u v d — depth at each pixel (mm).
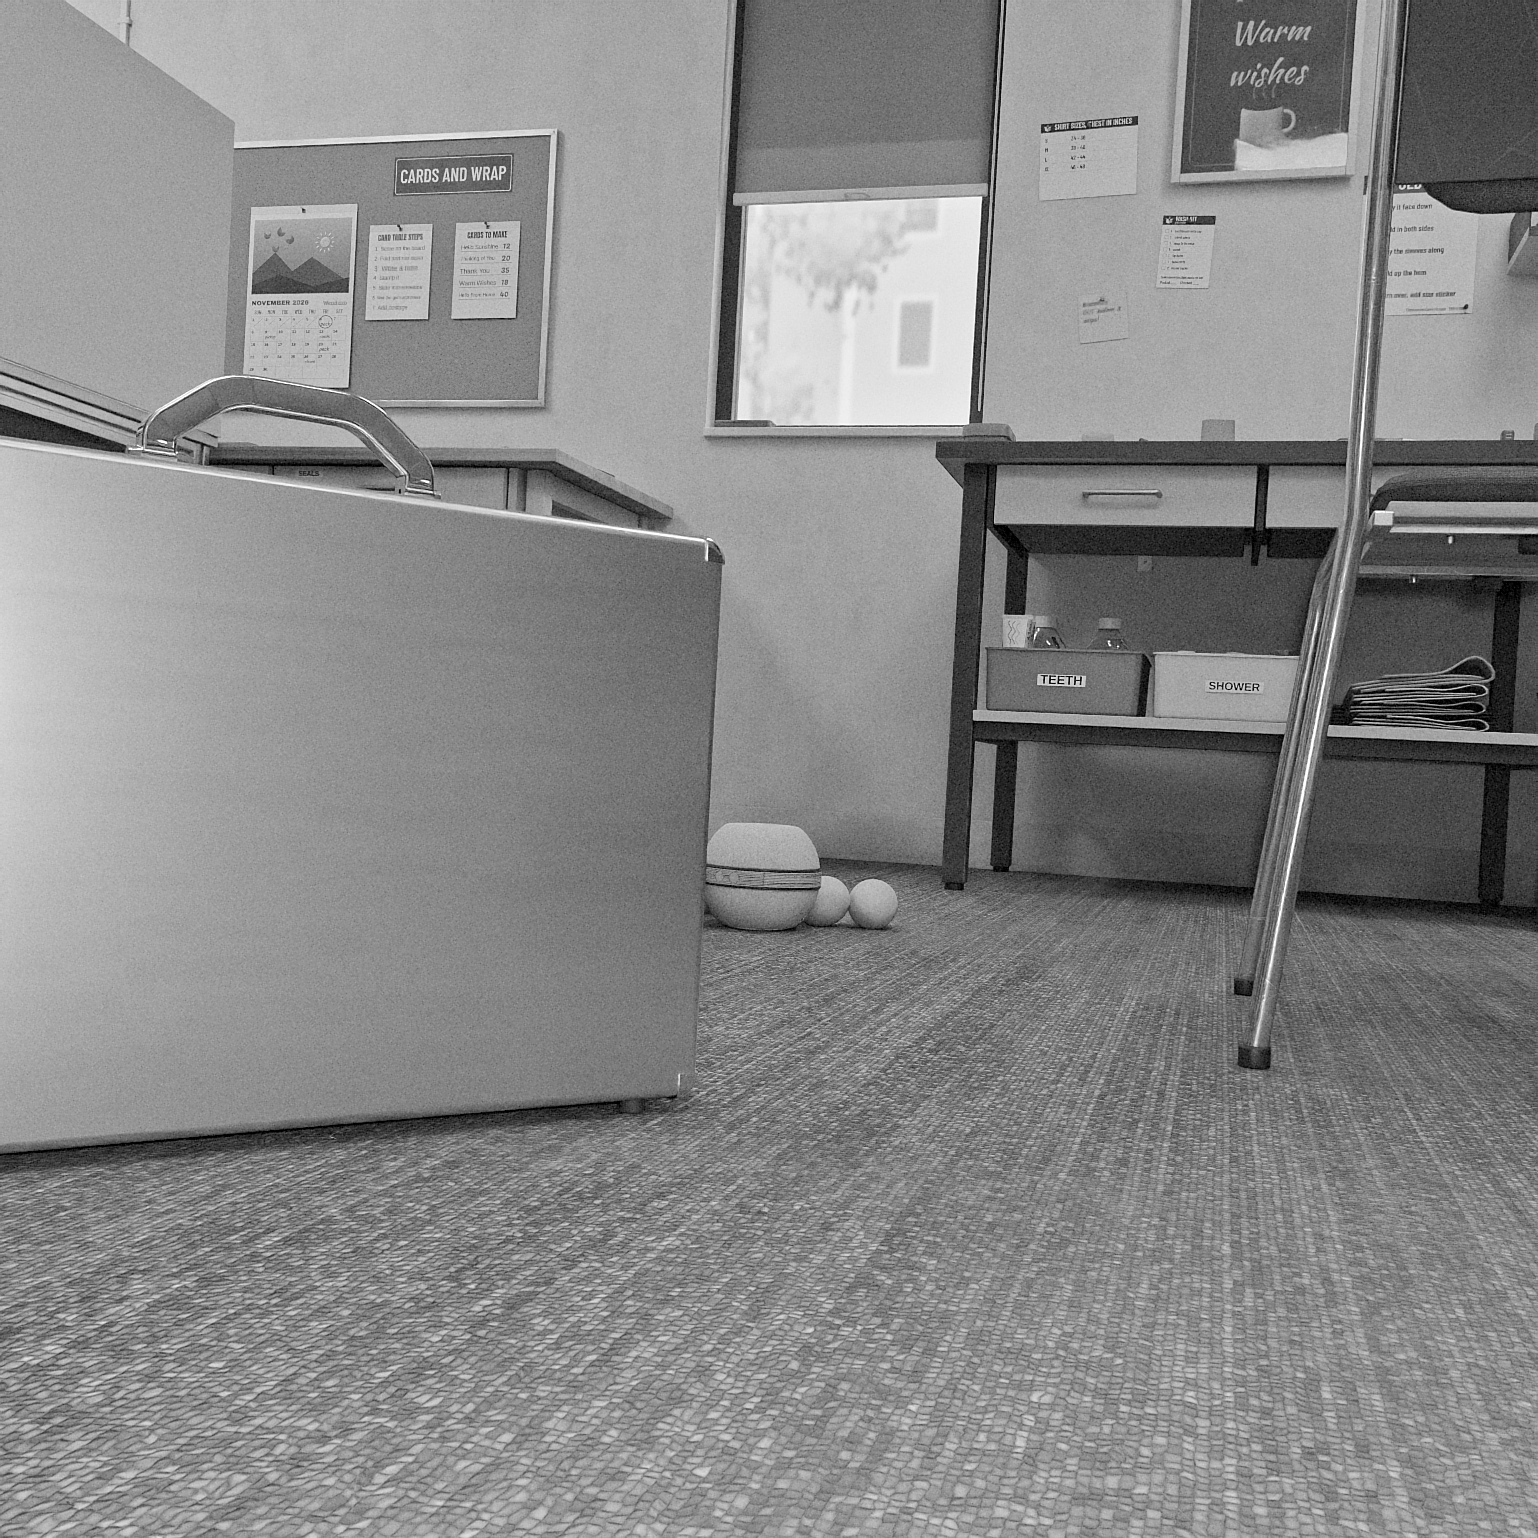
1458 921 2807
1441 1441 539
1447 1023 1530
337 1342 571
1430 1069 1267
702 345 3766
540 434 3866
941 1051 1222
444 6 3937
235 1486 459
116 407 2922
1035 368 3571
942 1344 600
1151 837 3496
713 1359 573
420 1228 708
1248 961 1647
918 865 3573
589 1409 524
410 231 3940
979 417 3666
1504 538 1277
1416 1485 504
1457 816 3346
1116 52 3533
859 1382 559
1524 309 3323
